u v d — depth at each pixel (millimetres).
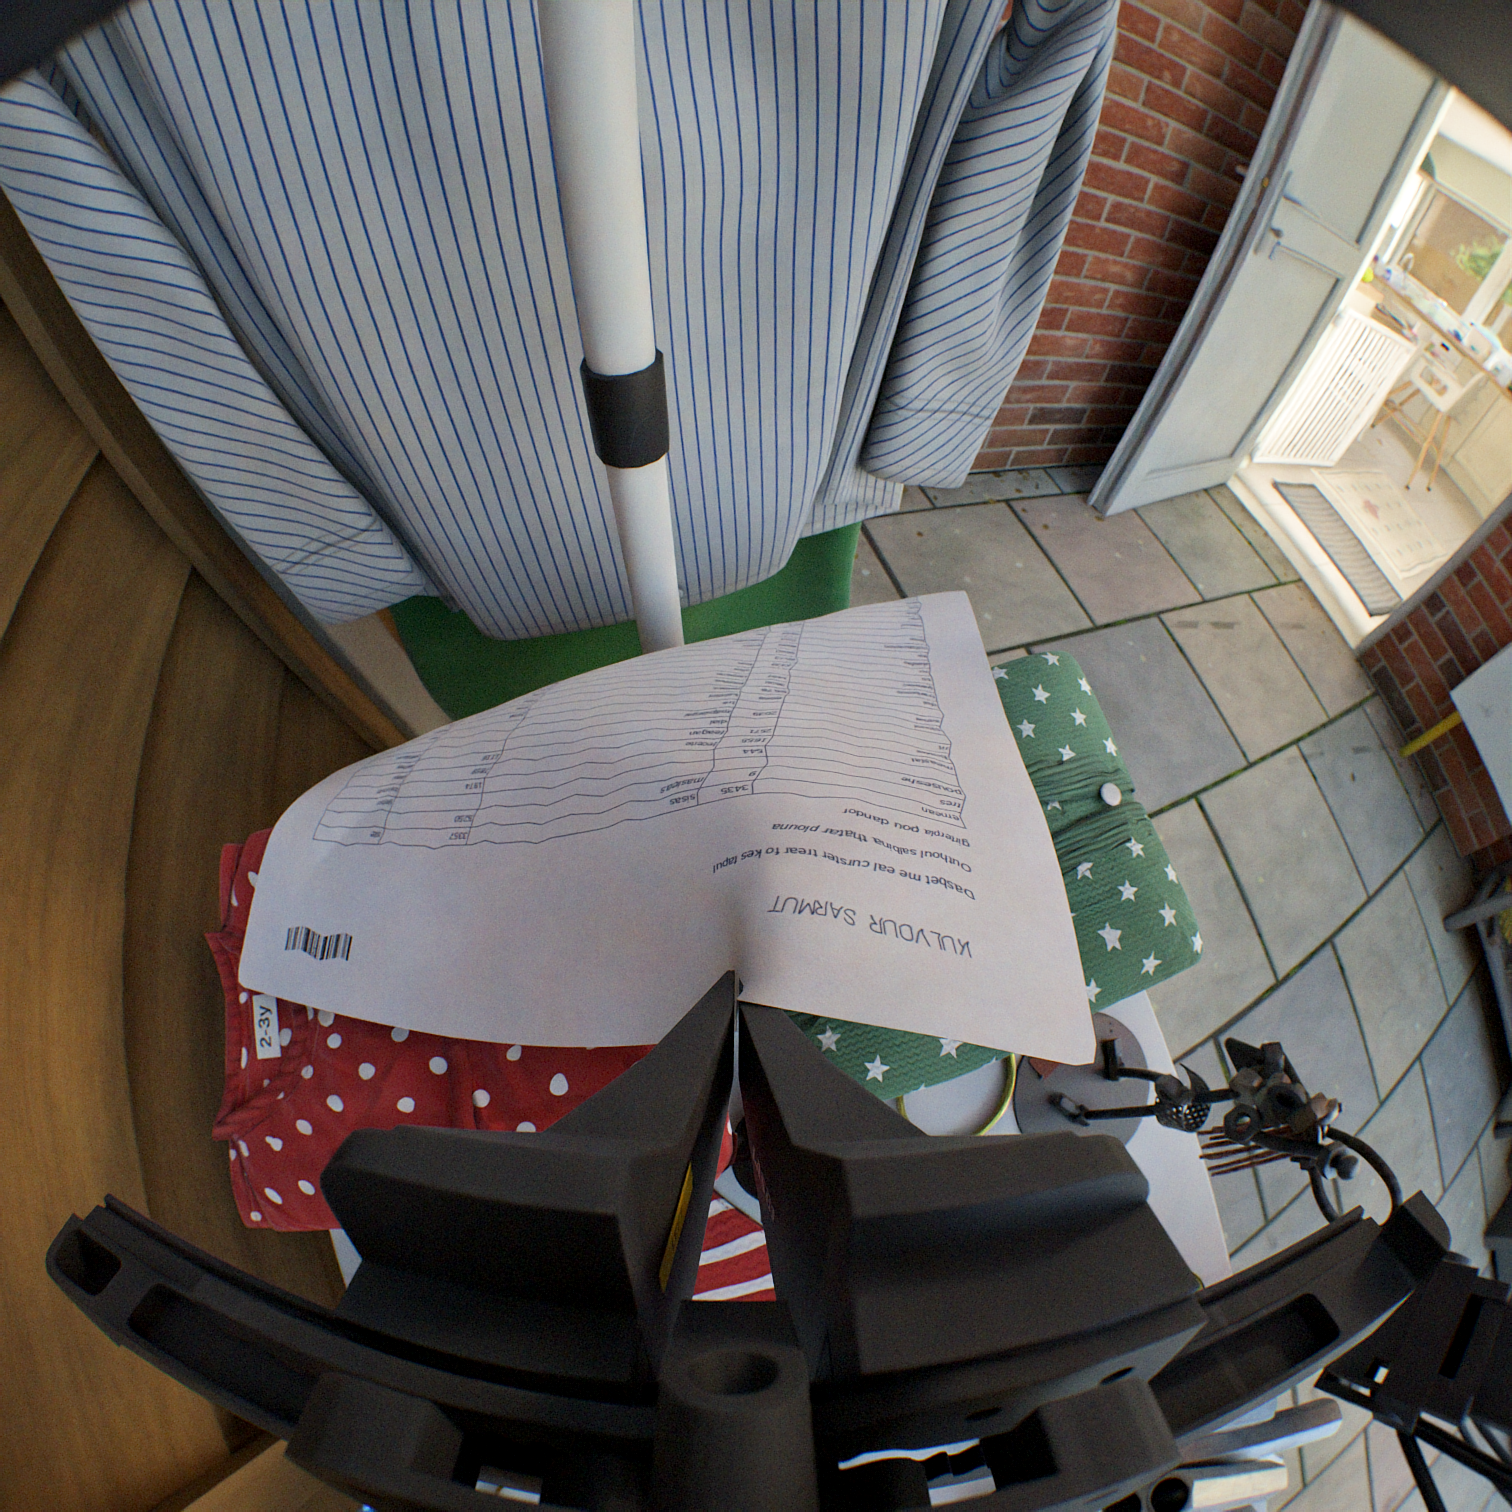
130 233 96
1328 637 1349
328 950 179
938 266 239
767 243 219
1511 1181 512
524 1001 151
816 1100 69
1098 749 225
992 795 166
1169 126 641
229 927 192
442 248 177
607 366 176
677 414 296
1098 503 1475
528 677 571
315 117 103
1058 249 227
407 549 322
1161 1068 239
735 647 270
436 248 176
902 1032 187
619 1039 134
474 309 207
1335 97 361
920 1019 96
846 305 242
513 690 583
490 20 101
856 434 333
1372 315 1598
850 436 334
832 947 107
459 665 519
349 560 285
